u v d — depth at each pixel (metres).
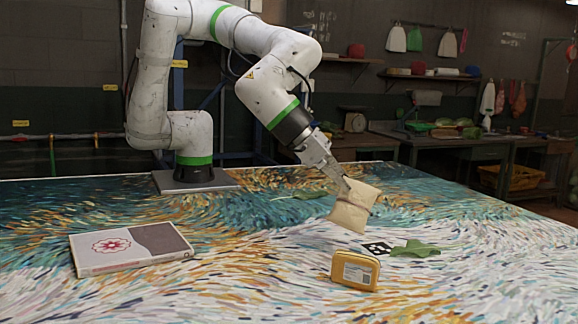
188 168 1.541
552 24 4.558
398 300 0.871
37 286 0.842
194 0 1.256
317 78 3.512
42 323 0.728
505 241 1.208
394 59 3.790
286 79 1.011
